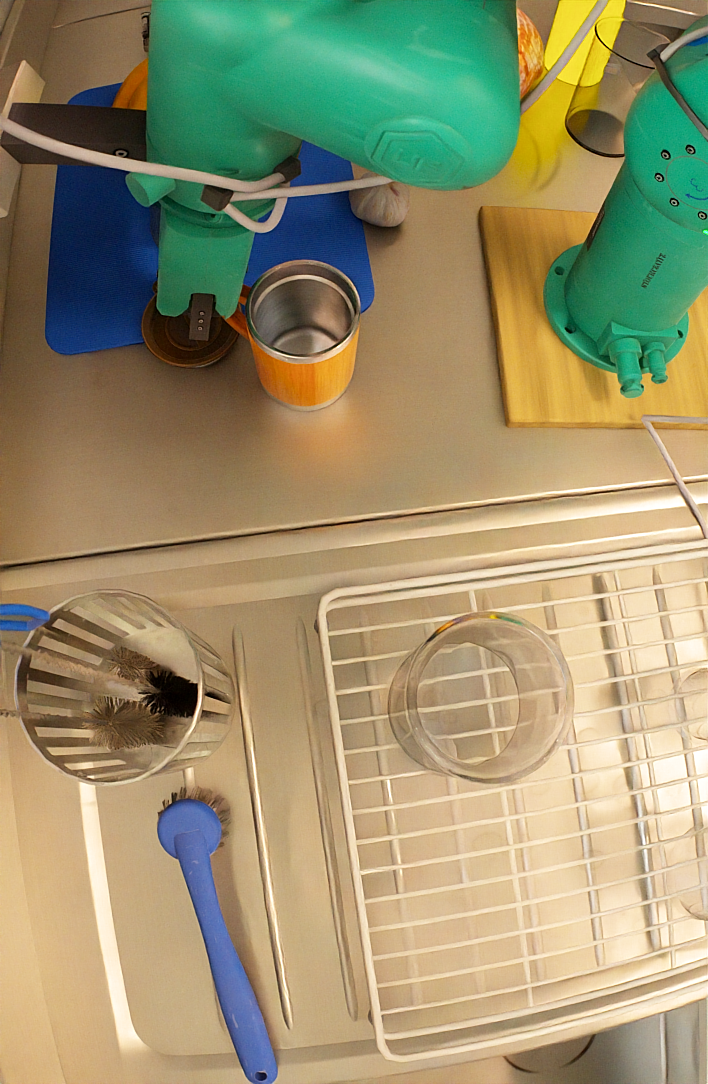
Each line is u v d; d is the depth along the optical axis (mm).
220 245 359
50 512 543
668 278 461
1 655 515
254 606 538
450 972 458
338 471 557
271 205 356
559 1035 462
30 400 564
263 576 537
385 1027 468
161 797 503
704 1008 514
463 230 615
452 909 491
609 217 464
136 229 603
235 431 562
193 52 229
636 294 490
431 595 523
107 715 426
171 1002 467
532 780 514
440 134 243
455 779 511
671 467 555
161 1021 463
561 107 661
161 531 542
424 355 583
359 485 555
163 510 546
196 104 259
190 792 502
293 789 508
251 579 536
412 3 230
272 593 538
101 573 533
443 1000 455
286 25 221
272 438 562
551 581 549
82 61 665
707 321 586
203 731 407
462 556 545
